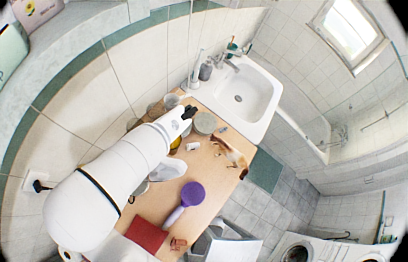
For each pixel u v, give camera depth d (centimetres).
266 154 158.8
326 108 125.0
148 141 18.7
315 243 69.3
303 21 75.2
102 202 9.3
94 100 27.8
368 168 55.9
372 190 53.3
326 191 131.3
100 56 21.1
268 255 109.6
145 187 44.3
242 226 122.9
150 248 37.3
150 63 38.0
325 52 81.6
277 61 135.5
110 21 5.0
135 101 45.5
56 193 6.0
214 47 68.6
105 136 41.5
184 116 27.1
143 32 26.1
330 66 87.4
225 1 21.6
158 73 45.8
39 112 13.6
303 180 156.4
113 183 11.7
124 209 42.2
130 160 15.1
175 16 29.3
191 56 56.3
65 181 7.4
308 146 111.6
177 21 31.8
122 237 11.8
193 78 61.4
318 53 89.2
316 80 113.5
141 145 17.6
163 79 51.7
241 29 78.9
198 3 30.5
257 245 54.4
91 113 29.4
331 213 105.7
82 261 25.3
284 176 153.3
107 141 44.4
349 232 53.5
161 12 24.6
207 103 65.3
